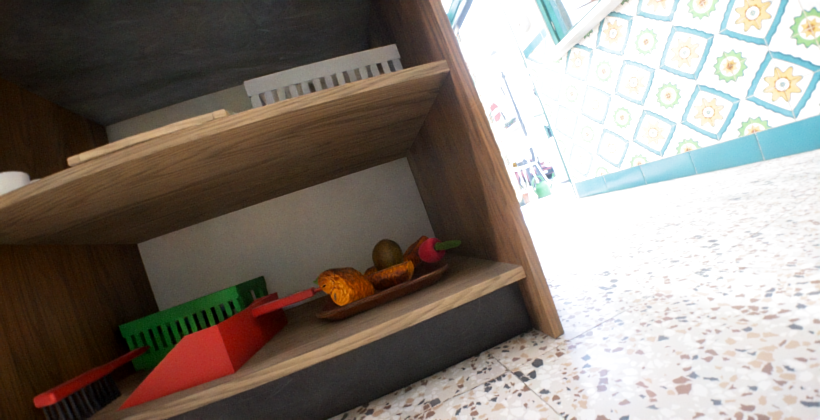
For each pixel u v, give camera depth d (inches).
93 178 15.06
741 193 30.80
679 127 52.28
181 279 32.94
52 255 21.47
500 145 124.90
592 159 75.12
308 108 17.08
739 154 44.30
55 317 20.00
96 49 22.61
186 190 22.37
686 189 43.80
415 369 18.30
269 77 20.04
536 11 74.73
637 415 10.12
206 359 16.14
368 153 30.91
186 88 32.43
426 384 17.63
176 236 33.21
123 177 16.40
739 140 43.66
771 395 8.32
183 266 33.09
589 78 67.39
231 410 16.28
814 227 16.96
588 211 57.36
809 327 10.03
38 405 13.32
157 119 33.73
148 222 26.36
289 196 35.80
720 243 21.13
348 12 30.55
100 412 15.88
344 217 36.73
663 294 17.61
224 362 16.24
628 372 12.47
